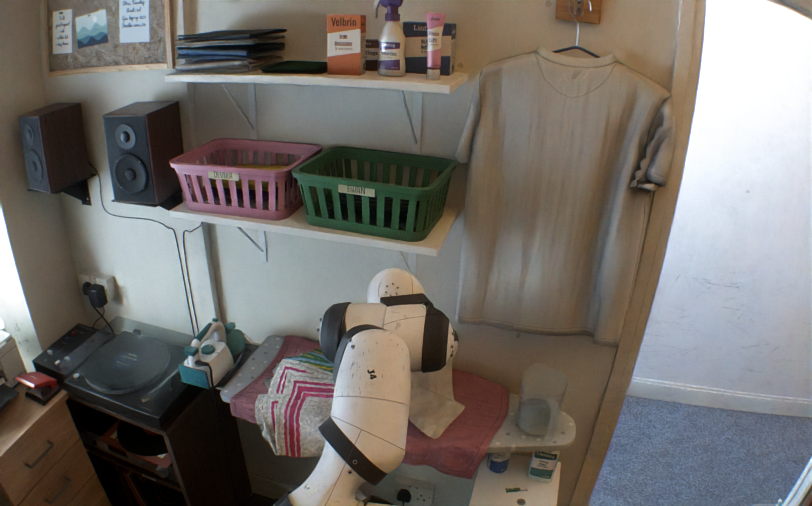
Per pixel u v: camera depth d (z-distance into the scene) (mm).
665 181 1152
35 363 1657
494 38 1192
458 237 1436
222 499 1892
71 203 1746
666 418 2639
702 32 1038
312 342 1692
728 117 2090
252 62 1205
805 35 1785
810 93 1898
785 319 2381
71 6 1391
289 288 1663
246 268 1677
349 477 693
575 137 1174
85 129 1588
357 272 1570
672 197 1221
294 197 1317
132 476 1748
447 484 1857
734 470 2269
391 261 1523
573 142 1180
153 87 1453
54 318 1803
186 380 1486
